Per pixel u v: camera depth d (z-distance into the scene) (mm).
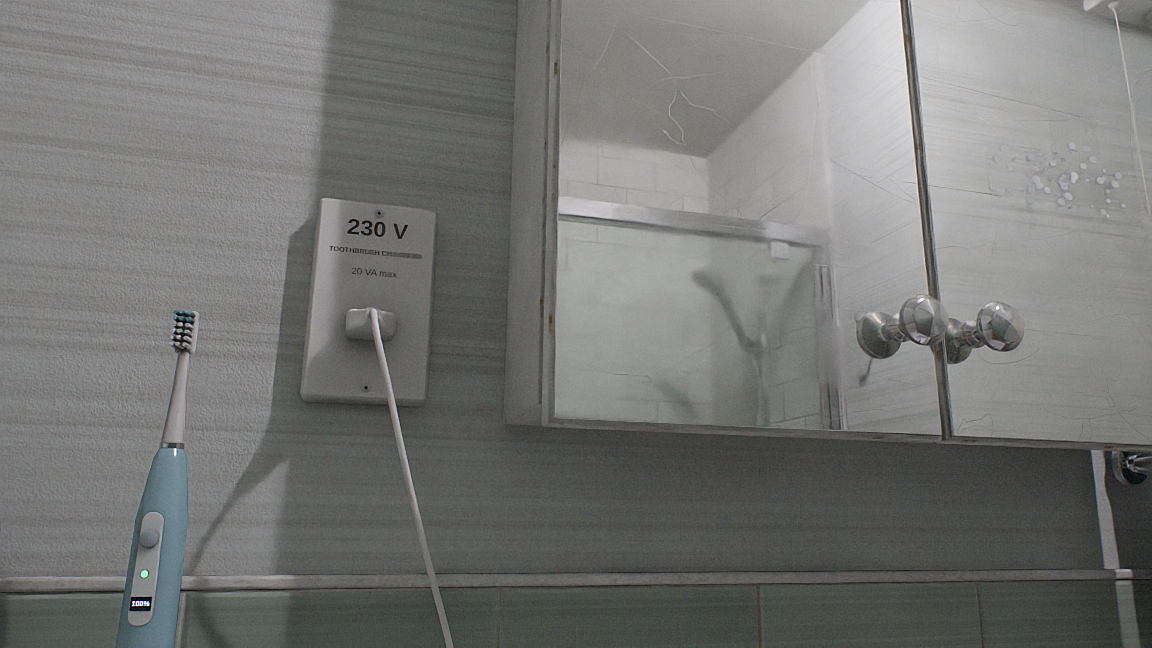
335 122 610
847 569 642
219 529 525
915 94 597
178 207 564
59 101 559
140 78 578
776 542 631
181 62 588
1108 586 697
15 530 494
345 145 608
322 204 573
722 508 625
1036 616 670
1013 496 702
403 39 642
